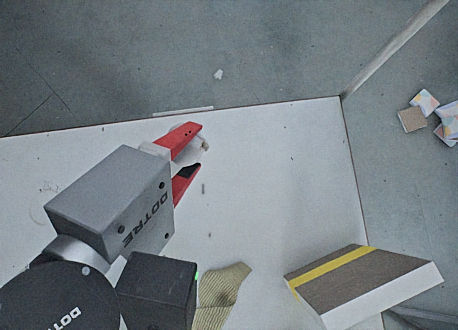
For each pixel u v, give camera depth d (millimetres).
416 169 1321
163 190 241
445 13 1441
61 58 1401
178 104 1365
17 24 1428
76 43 1413
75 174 548
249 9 1441
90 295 135
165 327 185
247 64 1396
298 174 549
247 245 529
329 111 567
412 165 1324
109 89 1377
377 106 1366
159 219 252
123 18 1433
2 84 1380
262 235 532
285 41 1415
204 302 508
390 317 1225
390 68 1396
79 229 184
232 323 509
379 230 1280
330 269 441
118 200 197
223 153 554
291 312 512
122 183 210
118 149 241
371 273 363
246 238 531
